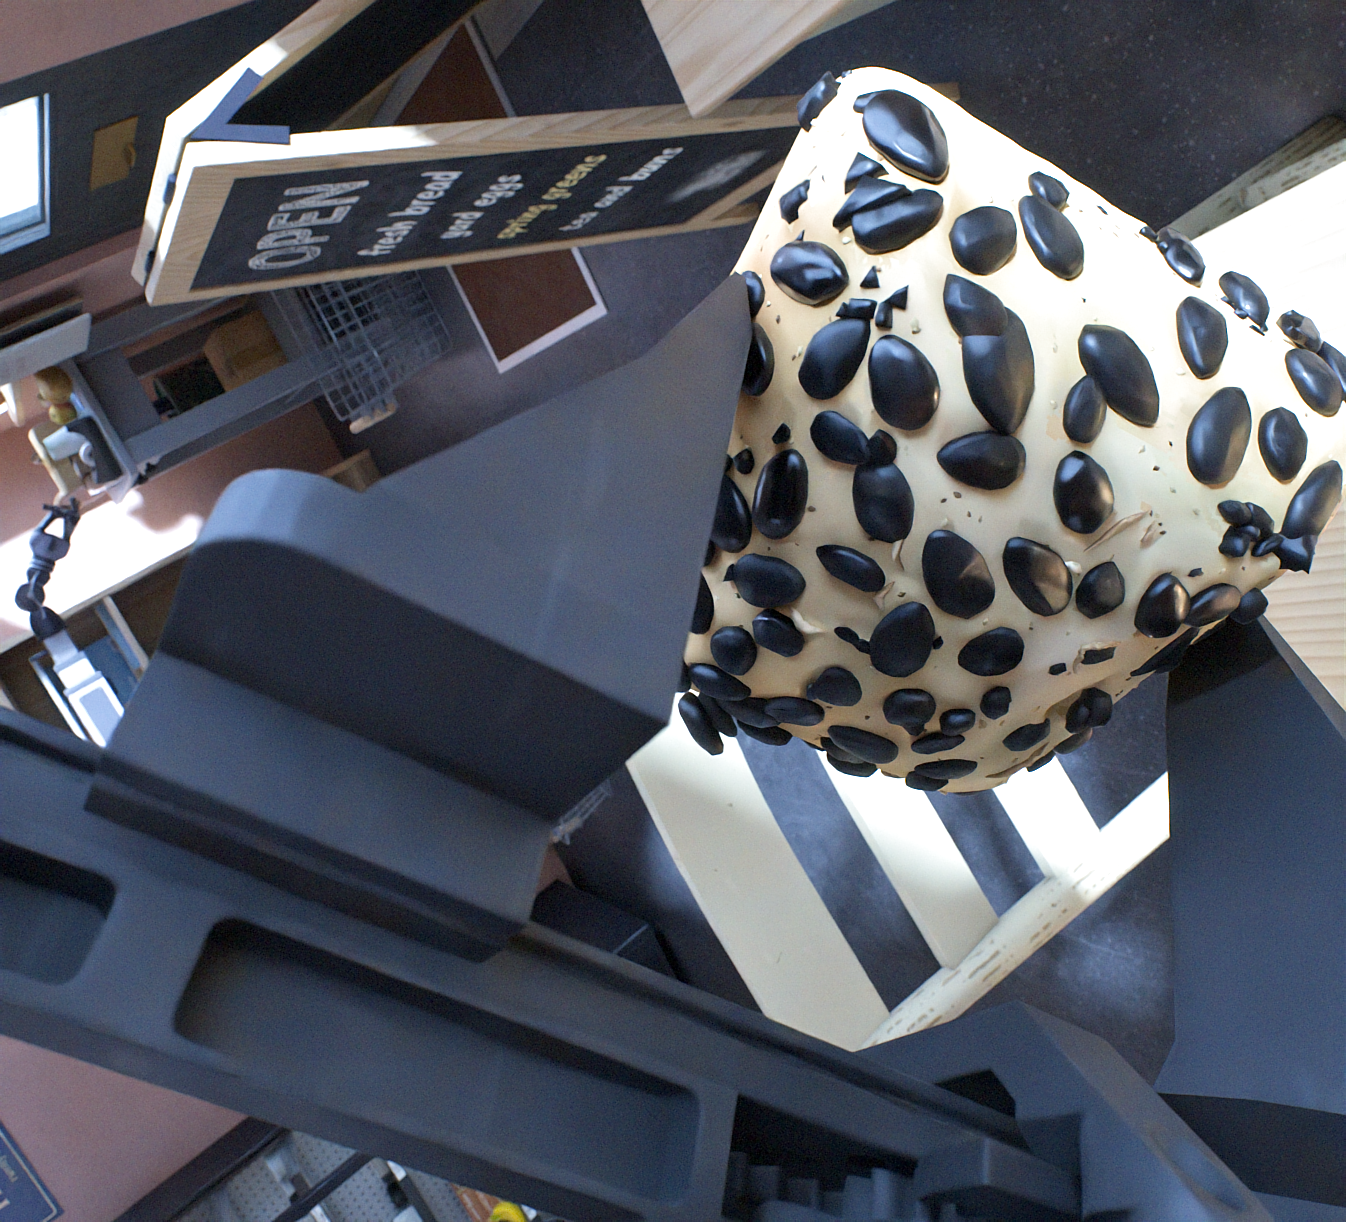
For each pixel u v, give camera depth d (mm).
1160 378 129
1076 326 126
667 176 1348
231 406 2892
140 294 2811
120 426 2791
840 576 132
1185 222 891
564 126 1081
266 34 1807
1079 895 802
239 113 1018
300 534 64
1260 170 951
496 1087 86
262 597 68
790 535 135
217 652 73
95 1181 3701
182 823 75
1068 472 125
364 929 82
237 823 74
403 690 73
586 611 71
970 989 773
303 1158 3898
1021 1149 102
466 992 83
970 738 148
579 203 1371
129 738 71
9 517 3614
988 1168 84
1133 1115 85
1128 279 131
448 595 66
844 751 156
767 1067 92
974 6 1247
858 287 122
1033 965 2117
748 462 137
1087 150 1226
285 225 1164
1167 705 161
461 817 80
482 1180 83
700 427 98
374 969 80
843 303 123
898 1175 97
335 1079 81
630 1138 89
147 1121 3774
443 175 1130
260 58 953
